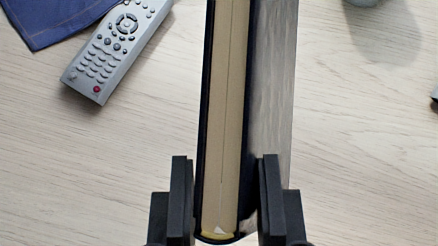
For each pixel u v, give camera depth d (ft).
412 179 2.597
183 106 2.634
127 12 2.662
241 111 0.790
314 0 2.811
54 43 2.677
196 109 2.633
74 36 2.698
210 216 0.783
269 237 0.729
